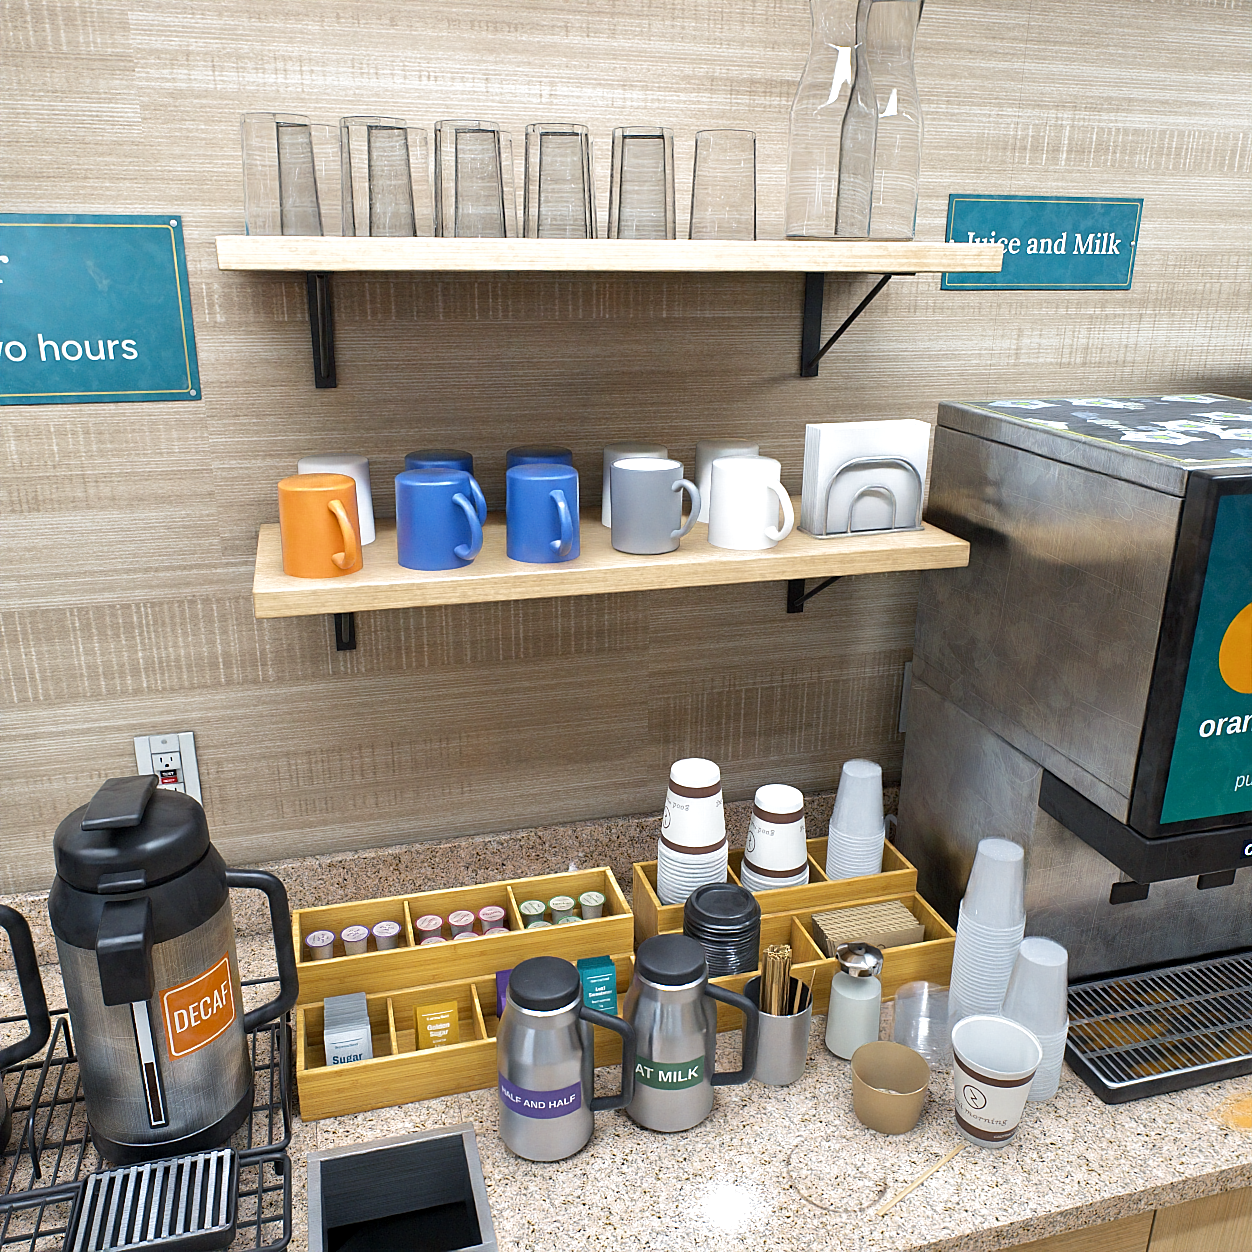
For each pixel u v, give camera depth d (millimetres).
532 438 1422
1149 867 1128
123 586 1345
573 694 1552
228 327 1285
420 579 1150
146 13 1168
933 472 1449
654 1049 1151
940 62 1410
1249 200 1593
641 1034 1154
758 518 1262
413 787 1531
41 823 1409
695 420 1473
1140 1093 1236
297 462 1258
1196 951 1444
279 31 1206
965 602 1401
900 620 1658
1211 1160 1159
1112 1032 1309
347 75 1237
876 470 1325
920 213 1467
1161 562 1068
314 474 1180
